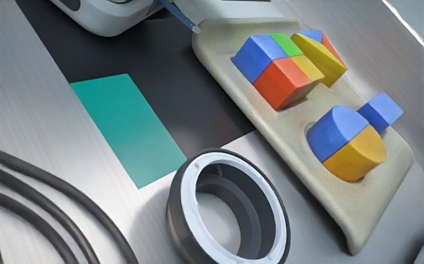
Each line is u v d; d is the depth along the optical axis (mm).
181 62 239
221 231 176
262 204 180
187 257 147
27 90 160
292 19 351
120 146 171
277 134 229
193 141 202
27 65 167
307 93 276
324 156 232
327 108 295
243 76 252
